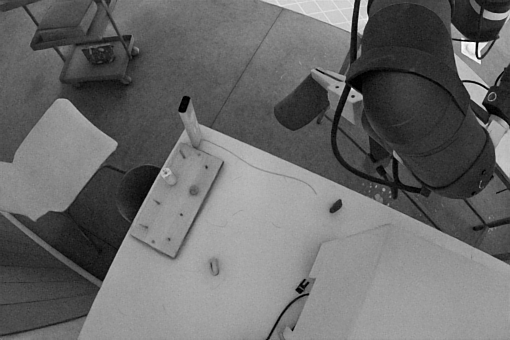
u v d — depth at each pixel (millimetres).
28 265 913
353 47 248
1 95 1619
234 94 1615
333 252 519
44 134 1024
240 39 1747
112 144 1010
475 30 519
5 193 827
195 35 1755
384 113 198
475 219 1416
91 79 1504
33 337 534
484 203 1446
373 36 207
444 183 249
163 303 599
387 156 436
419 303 298
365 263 348
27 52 1738
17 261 875
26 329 535
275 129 1552
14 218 1343
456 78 174
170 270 622
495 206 1441
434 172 238
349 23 1822
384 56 190
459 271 309
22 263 891
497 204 1445
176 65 1676
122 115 1565
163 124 1550
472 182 235
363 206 676
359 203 678
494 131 487
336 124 287
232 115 1573
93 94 1610
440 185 256
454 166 224
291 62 1697
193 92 1616
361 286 325
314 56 1718
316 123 1570
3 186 848
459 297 298
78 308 846
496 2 382
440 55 172
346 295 357
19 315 568
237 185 686
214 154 708
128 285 608
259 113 1580
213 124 1554
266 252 640
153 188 679
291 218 664
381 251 318
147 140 1519
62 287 932
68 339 632
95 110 1575
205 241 644
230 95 1613
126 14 1827
